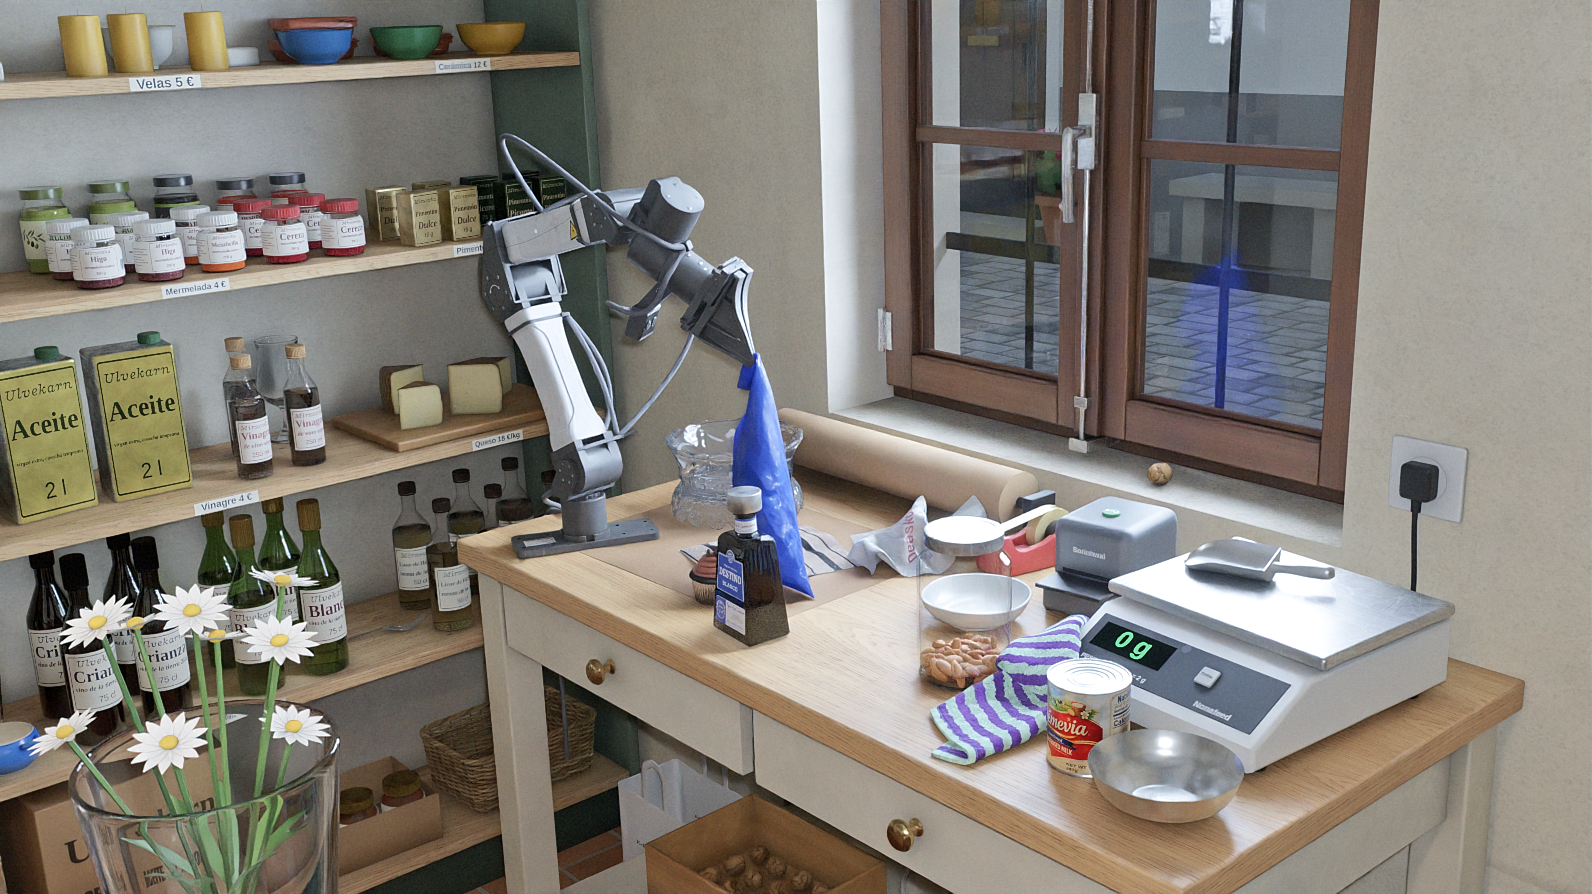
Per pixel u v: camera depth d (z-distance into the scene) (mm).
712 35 2541
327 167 2817
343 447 2733
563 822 3070
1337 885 1596
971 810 1526
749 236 2578
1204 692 1573
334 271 2532
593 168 2806
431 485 3074
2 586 2599
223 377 2767
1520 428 1665
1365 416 1794
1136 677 1627
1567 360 1614
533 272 2177
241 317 2768
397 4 2844
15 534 2341
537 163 2926
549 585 2075
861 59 2415
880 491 2404
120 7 2546
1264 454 2018
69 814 2460
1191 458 2165
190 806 648
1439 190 1676
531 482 3195
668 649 1883
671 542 2212
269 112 2731
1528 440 1661
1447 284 1691
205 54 2400
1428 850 1756
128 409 2449
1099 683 1531
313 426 2613
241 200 2601
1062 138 2076
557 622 2130
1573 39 1546
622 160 2808
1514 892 1780
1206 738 1505
